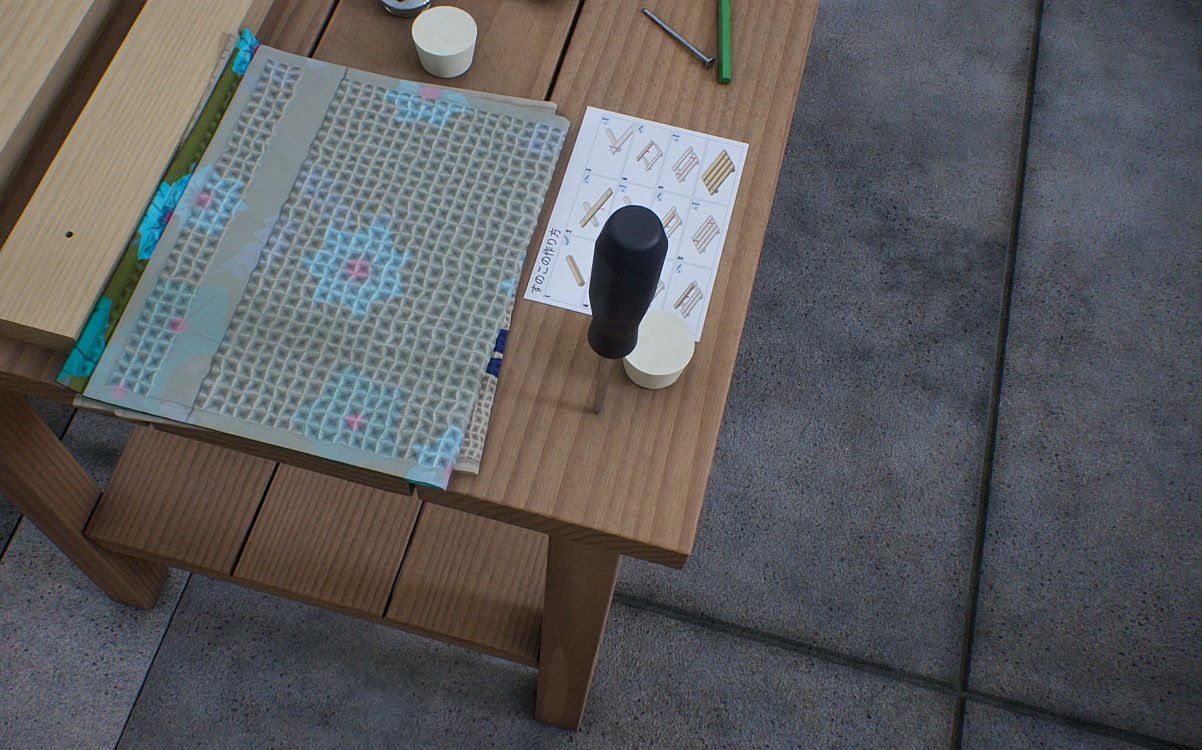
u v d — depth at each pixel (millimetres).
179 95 729
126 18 787
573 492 644
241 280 686
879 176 1693
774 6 812
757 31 801
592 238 720
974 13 1844
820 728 1336
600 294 530
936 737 1336
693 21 804
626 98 771
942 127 1738
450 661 1355
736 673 1361
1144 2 1870
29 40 744
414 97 752
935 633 1391
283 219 706
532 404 668
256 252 695
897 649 1381
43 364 668
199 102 727
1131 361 1569
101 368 655
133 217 687
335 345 668
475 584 1131
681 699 1345
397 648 1360
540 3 806
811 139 1719
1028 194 1688
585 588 863
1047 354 1569
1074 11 1854
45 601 1371
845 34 1814
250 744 1306
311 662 1350
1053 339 1580
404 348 669
